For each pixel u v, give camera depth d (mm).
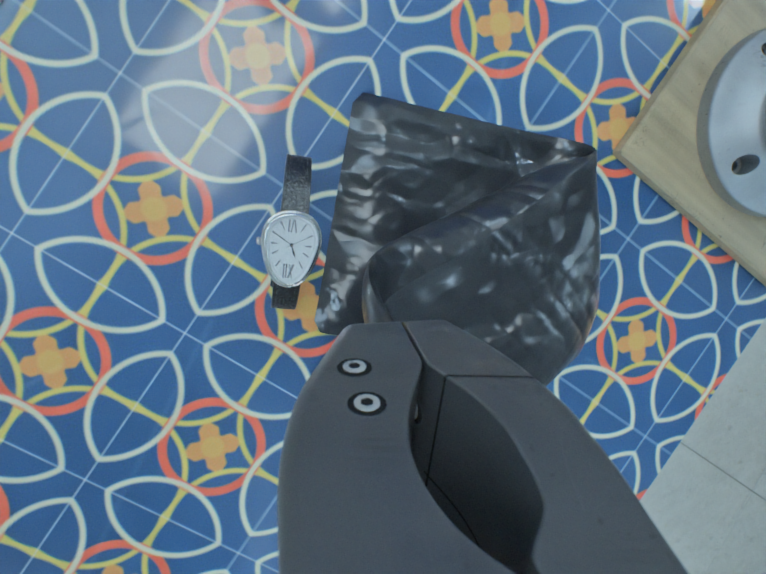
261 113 259
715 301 328
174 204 257
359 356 129
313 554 81
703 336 330
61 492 266
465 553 82
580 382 317
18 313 250
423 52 270
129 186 252
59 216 248
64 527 269
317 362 283
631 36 292
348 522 85
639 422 330
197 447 276
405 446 100
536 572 81
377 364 126
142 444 270
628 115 298
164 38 246
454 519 134
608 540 86
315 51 260
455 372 123
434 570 80
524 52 281
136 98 247
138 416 268
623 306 315
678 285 321
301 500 88
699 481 1252
